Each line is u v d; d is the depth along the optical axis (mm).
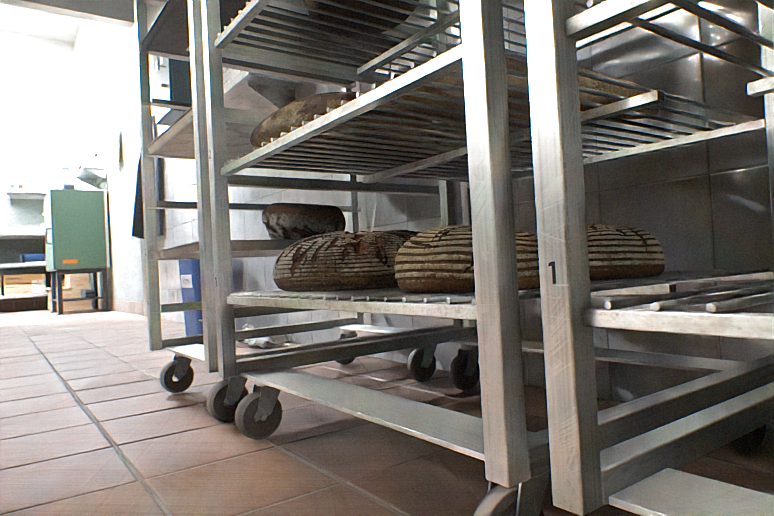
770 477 680
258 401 933
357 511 642
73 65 6962
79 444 968
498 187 432
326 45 1385
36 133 6699
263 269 2405
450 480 720
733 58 485
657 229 986
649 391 1008
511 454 427
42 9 3870
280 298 777
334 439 919
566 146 378
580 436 373
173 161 3498
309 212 1214
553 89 378
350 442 899
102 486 766
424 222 1511
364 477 746
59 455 912
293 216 1211
